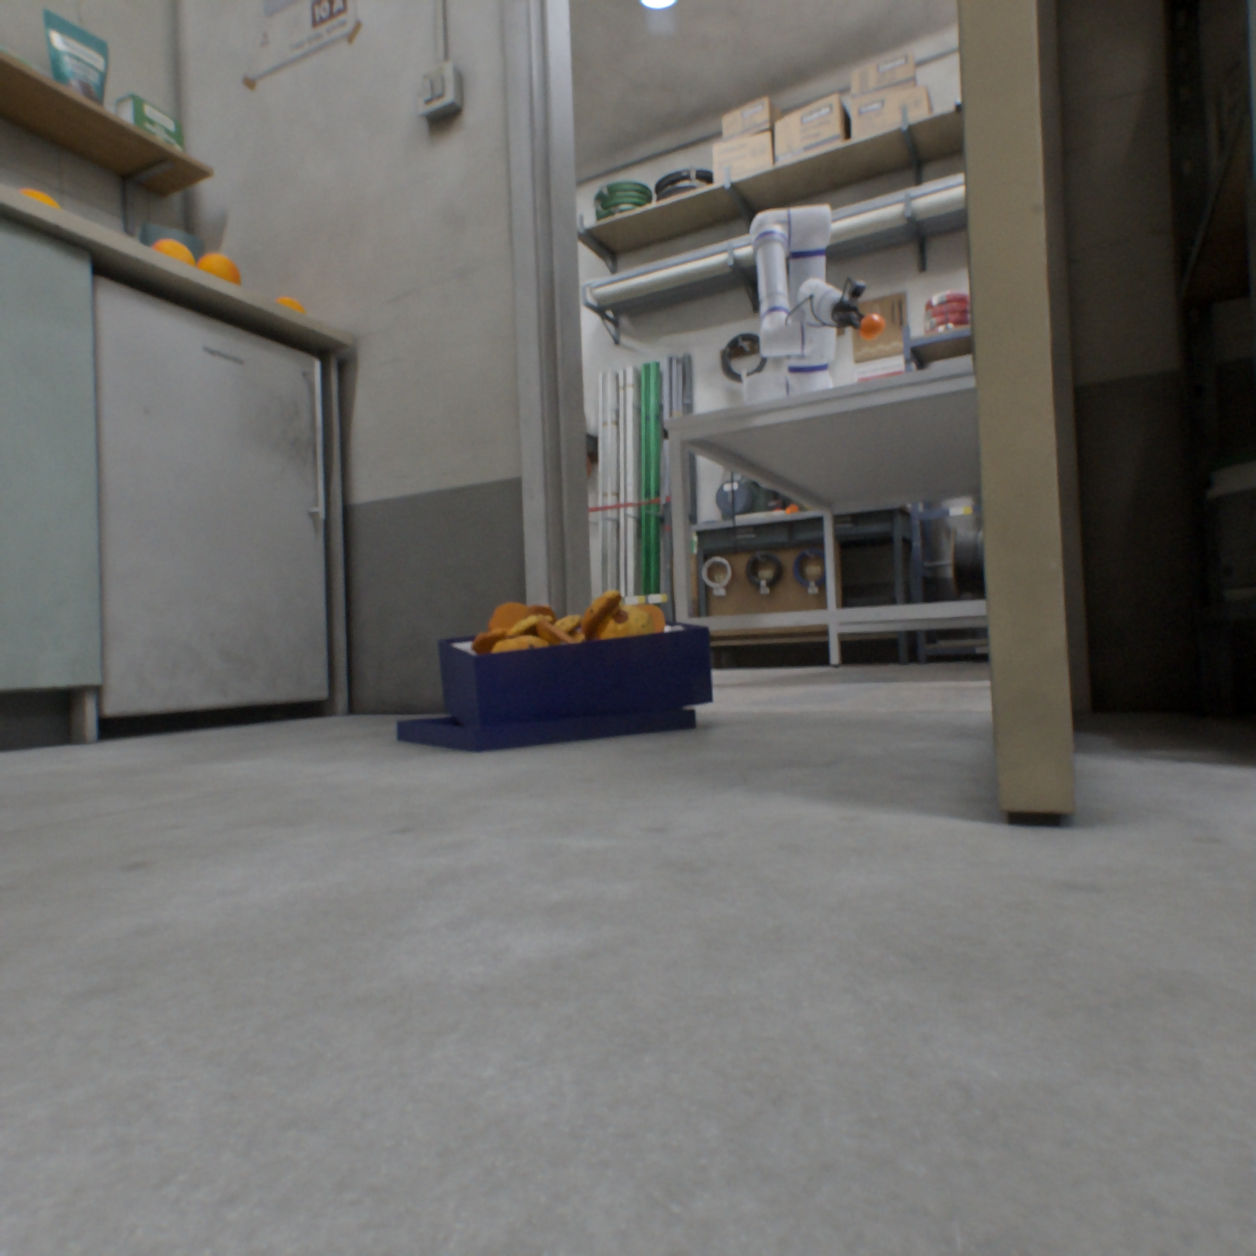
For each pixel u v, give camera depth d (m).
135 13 2.122
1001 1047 0.228
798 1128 0.193
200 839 0.555
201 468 1.607
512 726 1.040
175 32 2.214
